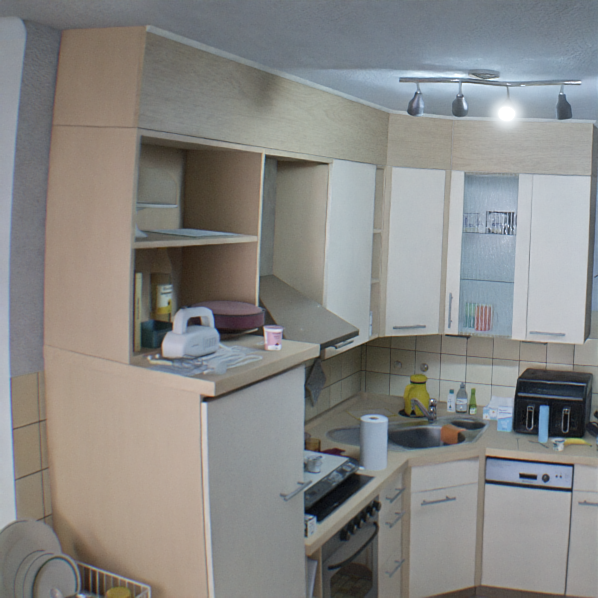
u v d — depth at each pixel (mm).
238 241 2572
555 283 4014
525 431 3946
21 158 1976
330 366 4109
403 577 3415
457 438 3946
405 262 4002
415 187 4060
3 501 1857
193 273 2741
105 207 2021
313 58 2528
